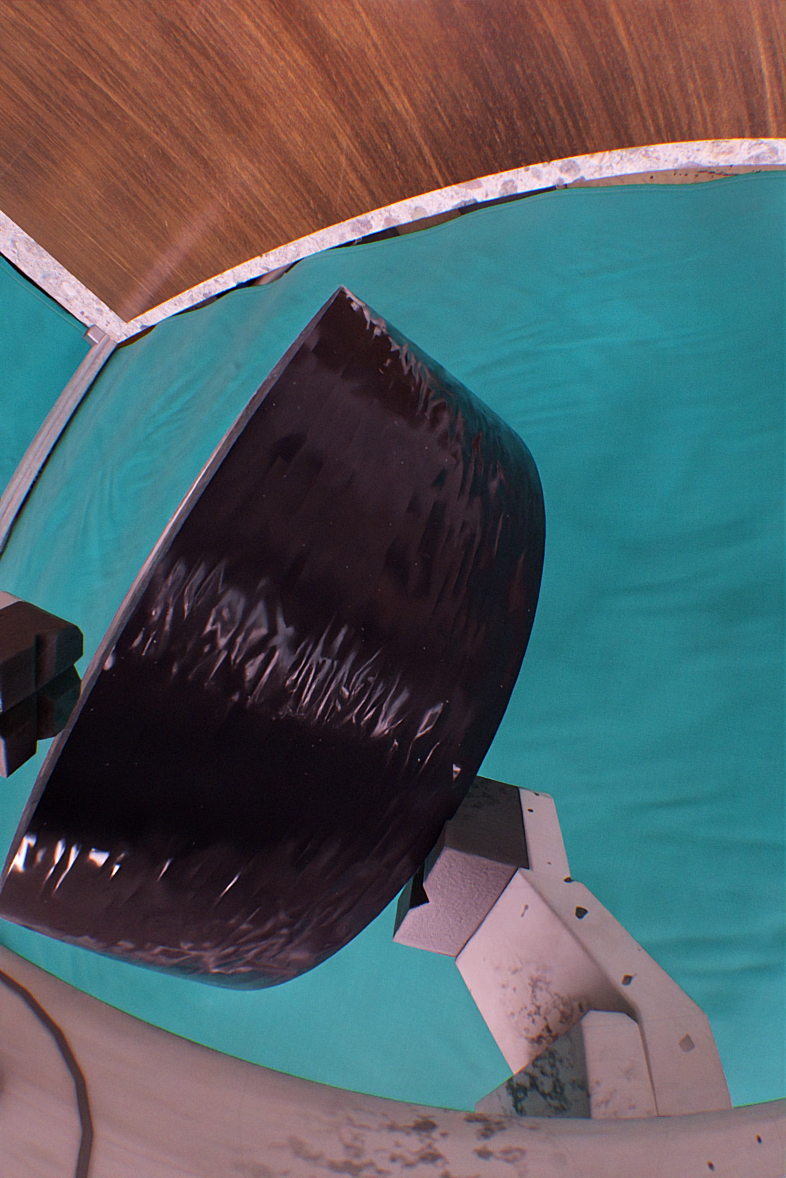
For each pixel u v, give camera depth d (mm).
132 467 390
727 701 141
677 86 187
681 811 135
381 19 195
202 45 218
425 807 53
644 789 143
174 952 52
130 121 279
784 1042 88
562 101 223
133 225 387
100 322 539
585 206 268
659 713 151
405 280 321
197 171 325
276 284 424
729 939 111
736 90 173
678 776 140
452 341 262
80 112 267
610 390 208
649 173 870
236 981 59
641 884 131
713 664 148
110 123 280
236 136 291
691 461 179
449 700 54
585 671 168
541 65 204
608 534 184
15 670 54
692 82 181
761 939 106
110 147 303
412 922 55
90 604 341
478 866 51
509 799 61
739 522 160
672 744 145
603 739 156
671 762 143
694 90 185
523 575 62
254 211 358
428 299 292
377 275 342
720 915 115
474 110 245
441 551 55
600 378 213
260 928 51
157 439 393
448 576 55
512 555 62
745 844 120
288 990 161
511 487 67
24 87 233
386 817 51
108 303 500
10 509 495
